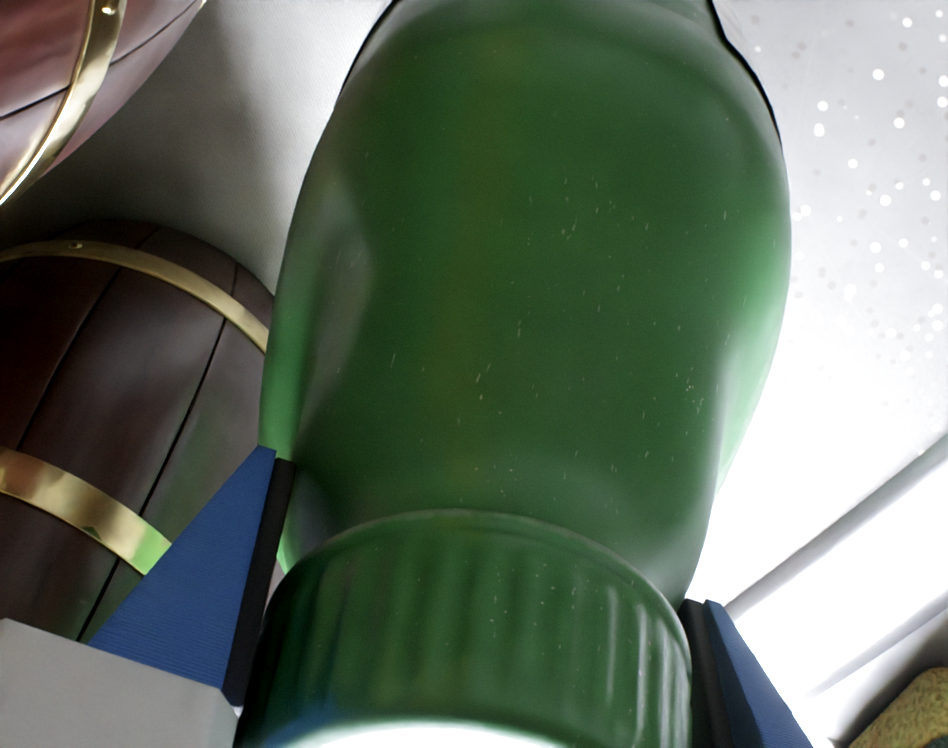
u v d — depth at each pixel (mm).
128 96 158
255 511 89
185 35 216
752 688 93
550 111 91
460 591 78
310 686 77
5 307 200
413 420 92
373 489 92
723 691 96
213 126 229
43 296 203
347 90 107
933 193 209
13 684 58
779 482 264
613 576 82
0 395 184
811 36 194
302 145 228
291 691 78
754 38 197
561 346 90
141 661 69
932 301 225
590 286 91
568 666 75
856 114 202
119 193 243
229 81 221
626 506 91
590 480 90
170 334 206
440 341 92
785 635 291
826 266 226
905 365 237
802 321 235
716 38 102
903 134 202
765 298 100
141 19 136
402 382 93
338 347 98
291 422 114
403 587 79
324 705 75
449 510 83
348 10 207
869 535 264
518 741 73
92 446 184
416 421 92
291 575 88
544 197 91
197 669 70
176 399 198
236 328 221
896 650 297
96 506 179
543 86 91
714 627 102
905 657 298
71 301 203
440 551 80
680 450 94
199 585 78
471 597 77
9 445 179
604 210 91
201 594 77
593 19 95
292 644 82
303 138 227
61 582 172
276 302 115
